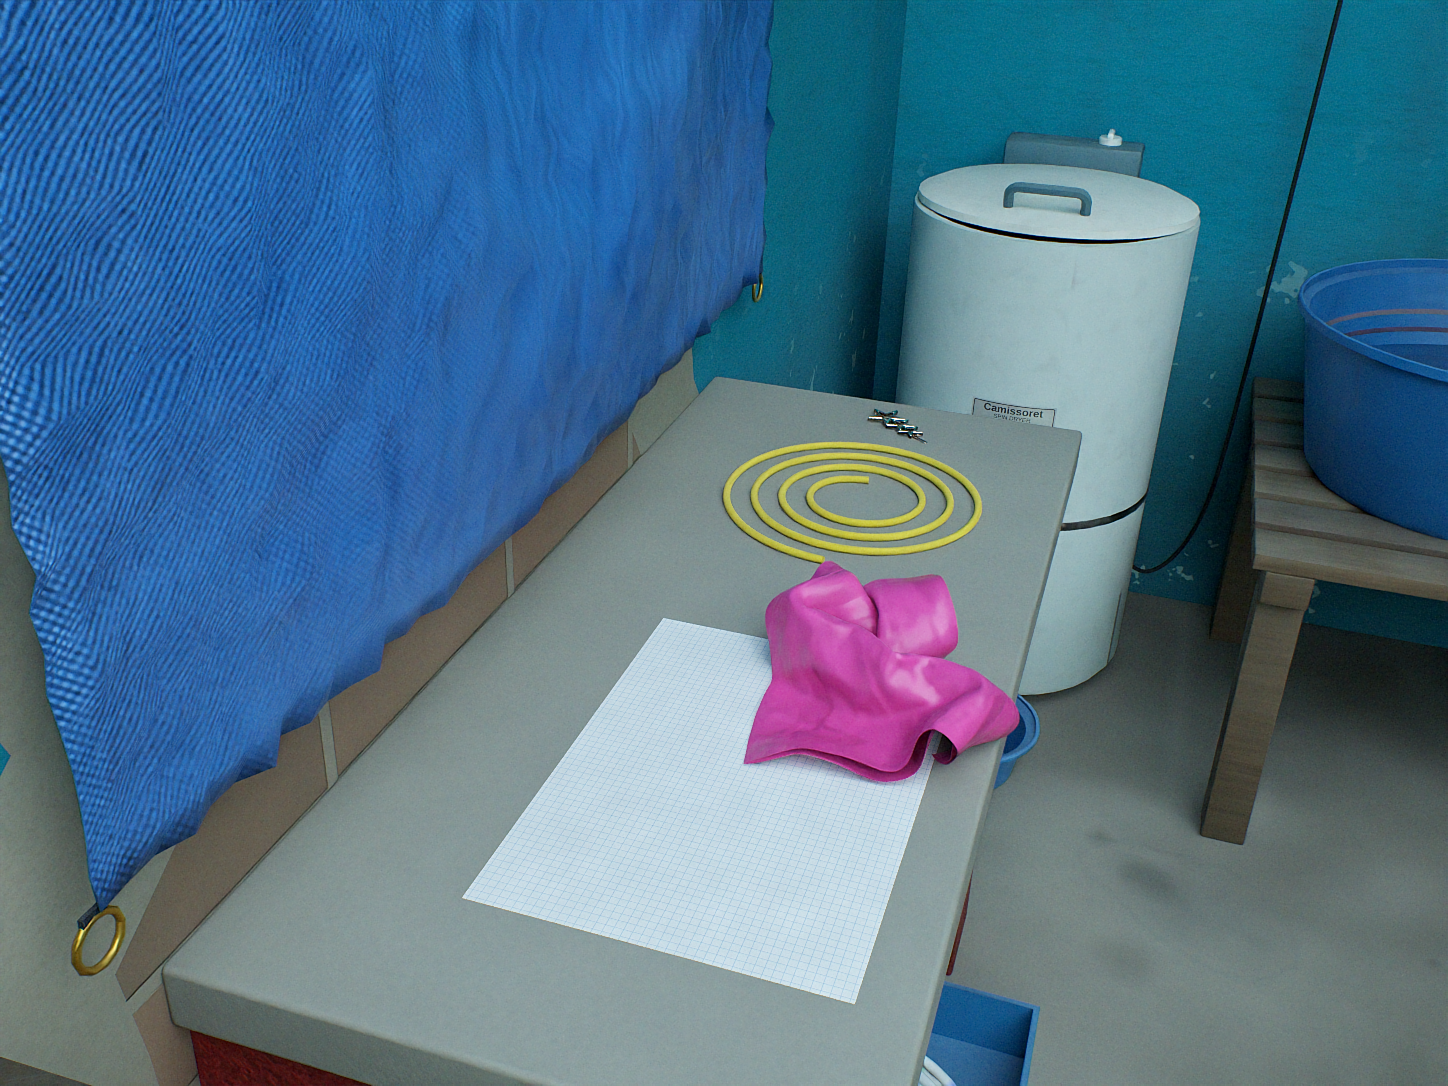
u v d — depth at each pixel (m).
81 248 0.498
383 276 0.661
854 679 0.858
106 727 0.560
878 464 1.212
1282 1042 1.433
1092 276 1.623
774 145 1.445
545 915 0.717
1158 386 1.756
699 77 1.028
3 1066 0.457
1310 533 1.567
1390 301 1.790
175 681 0.597
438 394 0.736
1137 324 1.672
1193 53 1.862
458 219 0.725
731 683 0.908
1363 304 1.778
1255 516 1.592
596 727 0.861
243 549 0.614
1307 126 1.804
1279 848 1.696
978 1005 1.388
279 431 0.617
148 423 0.541
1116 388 1.703
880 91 1.883
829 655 0.870
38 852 0.588
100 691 0.548
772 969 0.689
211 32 0.524
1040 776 1.804
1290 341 1.985
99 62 0.483
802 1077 0.633
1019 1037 1.390
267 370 0.591
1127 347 1.681
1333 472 1.628
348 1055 0.664
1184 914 1.590
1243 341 2.005
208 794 0.636
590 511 1.119
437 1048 0.643
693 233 1.138
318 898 0.725
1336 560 1.503
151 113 0.506
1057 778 1.802
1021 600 1.013
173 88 0.517
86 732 0.549
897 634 0.887
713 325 1.352
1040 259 1.620
